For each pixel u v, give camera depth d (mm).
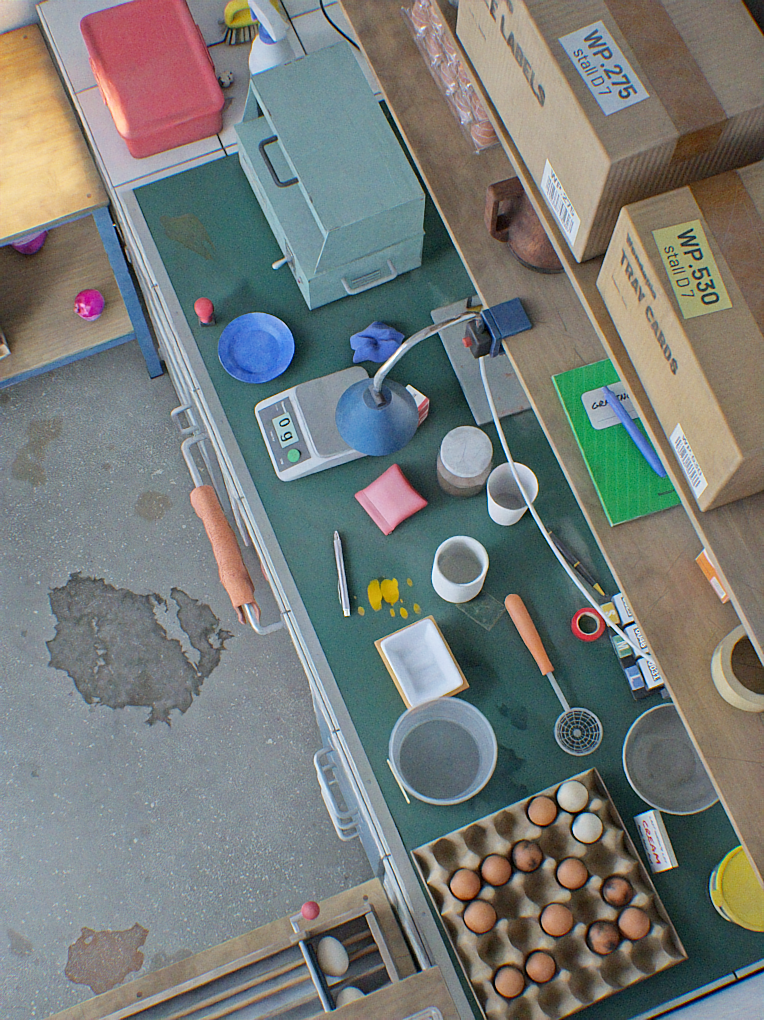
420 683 2230
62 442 3260
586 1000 2099
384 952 2076
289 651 3125
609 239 1472
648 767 2212
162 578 3170
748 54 1343
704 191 1346
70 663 3113
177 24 2503
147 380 3305
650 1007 2119
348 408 1912
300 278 2377
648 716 2192
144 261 2468
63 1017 2168
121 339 3076
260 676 3109
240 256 2466
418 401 2317
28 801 3028
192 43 2492
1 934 2949
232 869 2991
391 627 2281
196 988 2136
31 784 3038
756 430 1277
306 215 2351
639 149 1313
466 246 1904
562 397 1834
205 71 2474
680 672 1741
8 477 3235
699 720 1724
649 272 1329
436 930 2147
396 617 2285
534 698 2250
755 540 1415
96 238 3121
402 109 1963
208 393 2392
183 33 2498
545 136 1439
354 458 2344
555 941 2096
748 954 2141
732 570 1406
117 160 2523
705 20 1354
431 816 2196
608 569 2311
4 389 3296
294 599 2291
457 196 1925
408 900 2164
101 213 2589
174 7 2513
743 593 1399
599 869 2167
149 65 2478
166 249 2469
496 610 2290
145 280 2533
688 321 1307
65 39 2594
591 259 1502
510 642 2275
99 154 2529
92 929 2954
